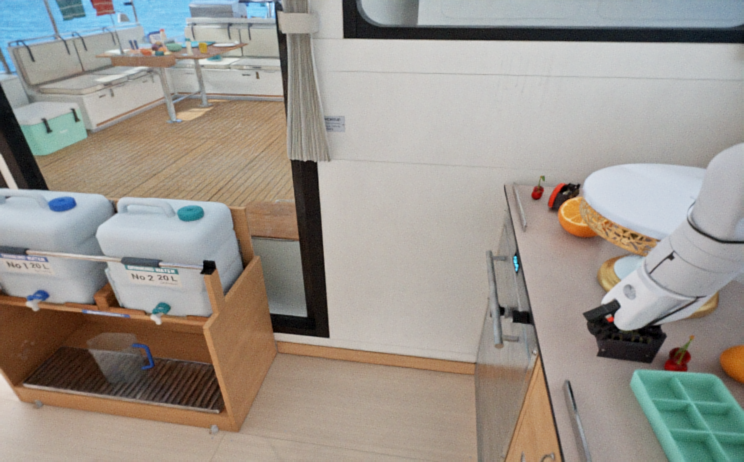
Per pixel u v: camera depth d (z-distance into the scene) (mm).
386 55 1084
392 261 1431
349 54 1096
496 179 1218
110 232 1207
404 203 1305
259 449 1404
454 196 1267
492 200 1255
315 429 1465
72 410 1535
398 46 1068
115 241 1209
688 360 627
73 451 1402
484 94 1098
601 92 1053
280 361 1724
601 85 1045
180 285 1264
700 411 565
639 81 1028
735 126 1048
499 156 1180
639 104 1055
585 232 913
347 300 1557
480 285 1428
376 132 1197
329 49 1097
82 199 1373
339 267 1480
